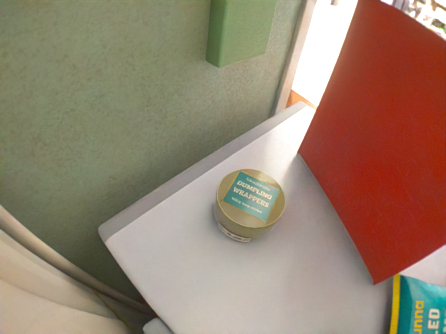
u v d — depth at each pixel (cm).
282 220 36.9
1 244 15.5
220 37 29.4
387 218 27.6
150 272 30.2
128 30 22.6
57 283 24.3
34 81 18.3
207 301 28.7
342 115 32.3
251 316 27.9
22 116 19.4
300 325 27.4
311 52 154.0
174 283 29.7
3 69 14.6
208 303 28.6
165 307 27.6
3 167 20.4
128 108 30.5
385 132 25.6
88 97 24.8
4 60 14.2
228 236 34.6
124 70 26.1
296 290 30.4
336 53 140.0
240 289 30.1
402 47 19.3
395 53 20.5
